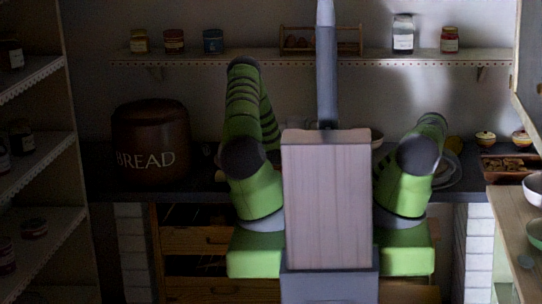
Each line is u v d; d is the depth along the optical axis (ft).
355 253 5.751
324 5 5.635
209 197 8.935
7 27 8.109
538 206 7.986
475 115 10.366
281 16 9.916
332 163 5.491
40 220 8.204
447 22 9.929
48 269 9.120
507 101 10.295
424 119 7.279
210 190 8.957
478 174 9.406
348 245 5.725
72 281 9.174
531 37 7.259
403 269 6.108
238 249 6.059
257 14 9.909
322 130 5.687
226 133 6.475
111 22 9.958
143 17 9.932
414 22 9.932
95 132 10.488
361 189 5.571
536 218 7.537
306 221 5.643
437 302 9.914
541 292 6.591
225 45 10.054
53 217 8.562
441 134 6.866
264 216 6.366
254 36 10.009
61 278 9.161
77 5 9.884
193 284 9.515
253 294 9.559
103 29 9.990
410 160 6.292
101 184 9.129
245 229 6.389
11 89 7.062
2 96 6.895
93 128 10.468
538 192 8.391
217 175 9.050
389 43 10.030
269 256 6.024
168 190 8.959
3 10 8.046
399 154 6.363
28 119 7.802
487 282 9.417
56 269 9.119
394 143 10.447
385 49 9.937
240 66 7.220
